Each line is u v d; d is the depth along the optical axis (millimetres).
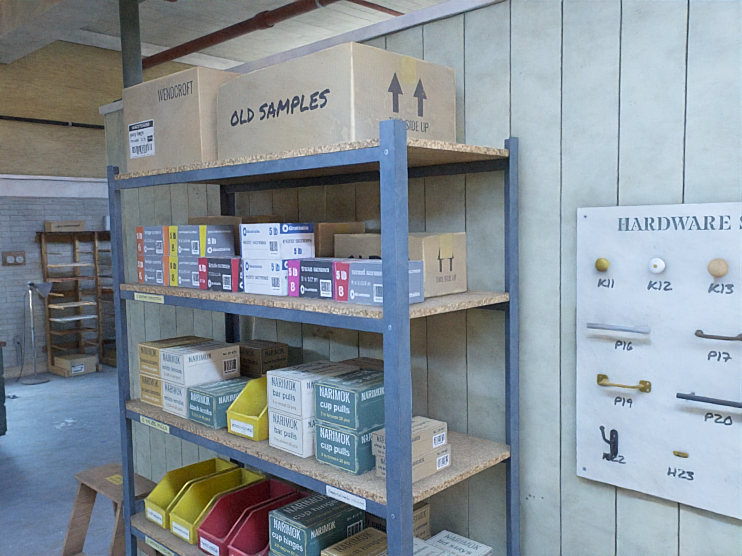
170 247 1991
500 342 1694
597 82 1472
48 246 8667
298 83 1488
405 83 1495
